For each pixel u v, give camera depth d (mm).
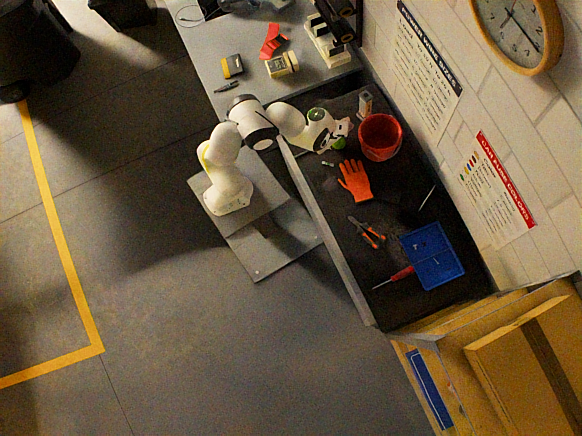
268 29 2674
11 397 3243
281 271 3268
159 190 3491
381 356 3071
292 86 2584
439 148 2081
